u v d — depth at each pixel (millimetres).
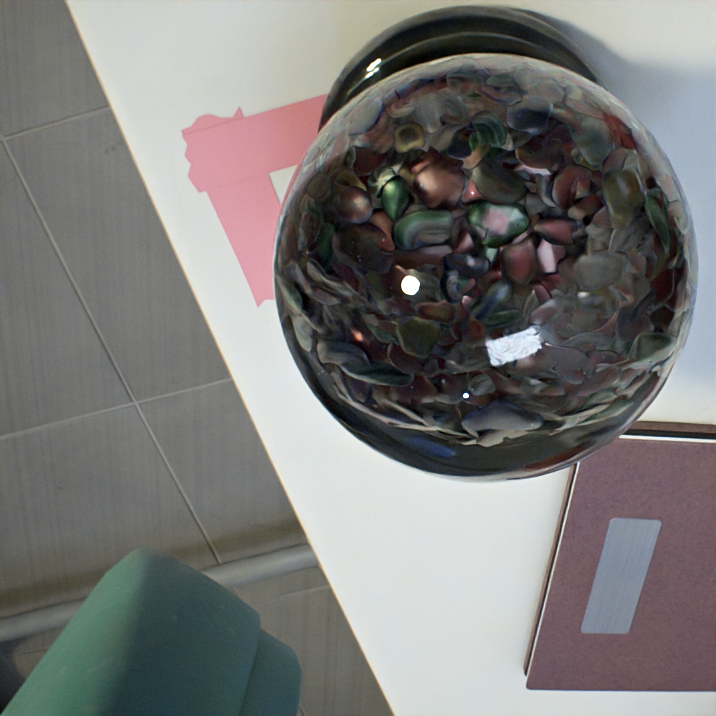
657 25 267
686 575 351
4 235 1124
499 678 381
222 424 1274
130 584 63
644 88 275
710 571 352
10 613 1395
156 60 259
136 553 68
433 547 346
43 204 1112
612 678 373
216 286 292
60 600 1391
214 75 262
